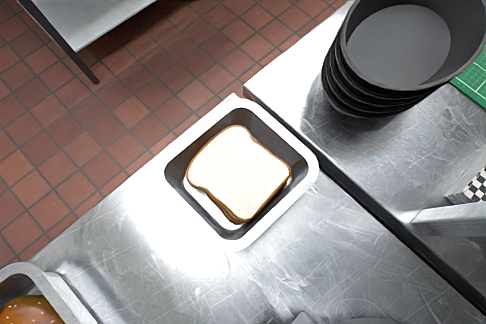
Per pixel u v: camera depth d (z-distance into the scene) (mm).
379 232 406
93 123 1428
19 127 1417
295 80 473
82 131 1415
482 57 489
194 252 395
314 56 487
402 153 440
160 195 416
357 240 402
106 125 1425
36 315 329
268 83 471
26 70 1509
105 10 1346
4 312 330
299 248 398
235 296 380
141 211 410
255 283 385
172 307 375
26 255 1246
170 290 381
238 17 1623
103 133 1413
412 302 380
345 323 343
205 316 372
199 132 375
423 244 405
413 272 391
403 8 415
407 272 391
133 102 1463
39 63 1523
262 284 384
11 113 1438
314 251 397
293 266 391
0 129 1412
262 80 472
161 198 415
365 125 452
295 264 392
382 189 423
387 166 433
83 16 1334
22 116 1434
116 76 1505
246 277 387
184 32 1589
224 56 1548
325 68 430
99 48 1553
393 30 404
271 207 370
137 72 1513
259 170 371
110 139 1405
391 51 393
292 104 461
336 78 376
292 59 485
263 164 374
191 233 402
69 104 1456
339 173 443
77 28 1315
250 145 381
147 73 1512
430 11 415
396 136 448
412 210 415
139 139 1407
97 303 375
